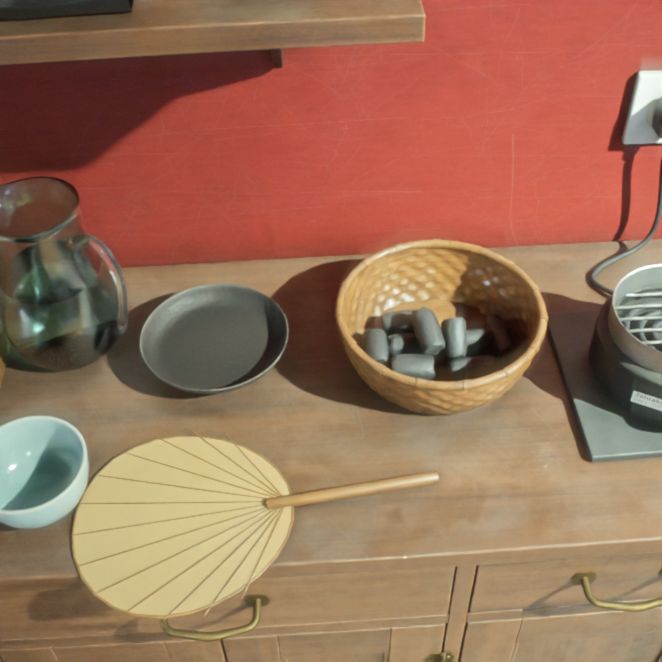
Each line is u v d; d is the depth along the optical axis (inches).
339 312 34.35
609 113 36.38
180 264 40.90
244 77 34.32
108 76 33.93
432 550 30.25
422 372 34.65
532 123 36.54
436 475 31.69
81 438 31.05
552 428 33.74
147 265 40.82
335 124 36.07
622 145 37.55
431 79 34.84
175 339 36.51
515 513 31.18
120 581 29.50
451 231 40.42
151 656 35.52
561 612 34.85
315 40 24.88
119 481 32.33
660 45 34.27
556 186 38.92
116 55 24.84
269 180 37.85
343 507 31.52
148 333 36.27
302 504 31.35
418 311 35.48
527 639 36.37
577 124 36.69
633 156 37.99
